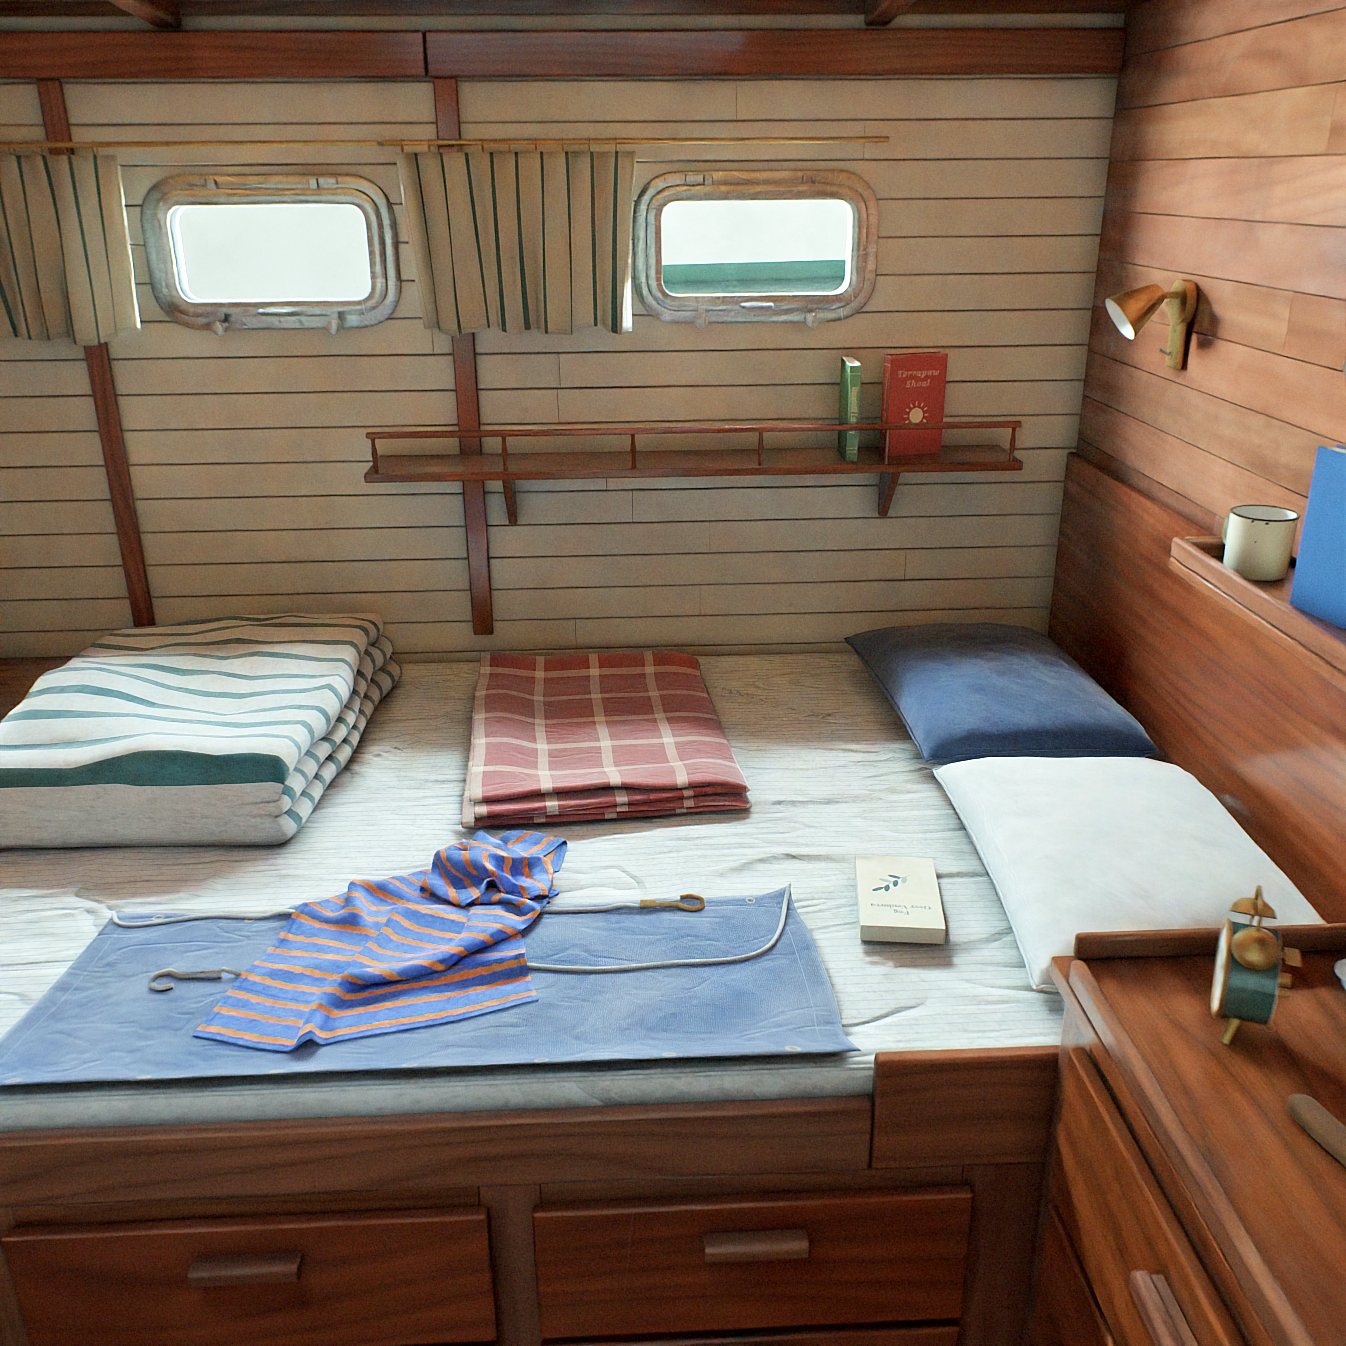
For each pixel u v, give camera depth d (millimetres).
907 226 2436
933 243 2450
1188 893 1577
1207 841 1691
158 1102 1436
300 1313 1502
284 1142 1428
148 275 2400
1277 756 1805
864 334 2508
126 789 1921
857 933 1717
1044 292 2496
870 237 2434
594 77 2312
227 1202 1461
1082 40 2308
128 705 2079
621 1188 1483
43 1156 1418
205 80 2282
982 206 2430
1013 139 2387
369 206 2353
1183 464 2125
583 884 1844
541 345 2484
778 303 2456
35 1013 1555
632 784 2021
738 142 2277
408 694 2536
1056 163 2407
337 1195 1465
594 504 2608
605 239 2336
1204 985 1328
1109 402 2436
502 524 2616
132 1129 1425
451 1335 1528
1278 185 1801
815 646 2751
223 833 1925
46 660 2644
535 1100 1459
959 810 1913
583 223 2314
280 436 2525
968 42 2299
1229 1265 989
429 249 2332
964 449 2553
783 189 2379
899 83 2341
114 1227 1451
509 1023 1528
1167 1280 1105
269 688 2181
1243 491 1924
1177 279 2130
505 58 2271
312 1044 1501
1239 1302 969
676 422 2555
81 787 1922
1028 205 2433
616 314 2378
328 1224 1455
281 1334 1513
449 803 2082
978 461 2446
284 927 1712
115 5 2224
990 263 2470
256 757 1915
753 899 1778
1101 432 2481
